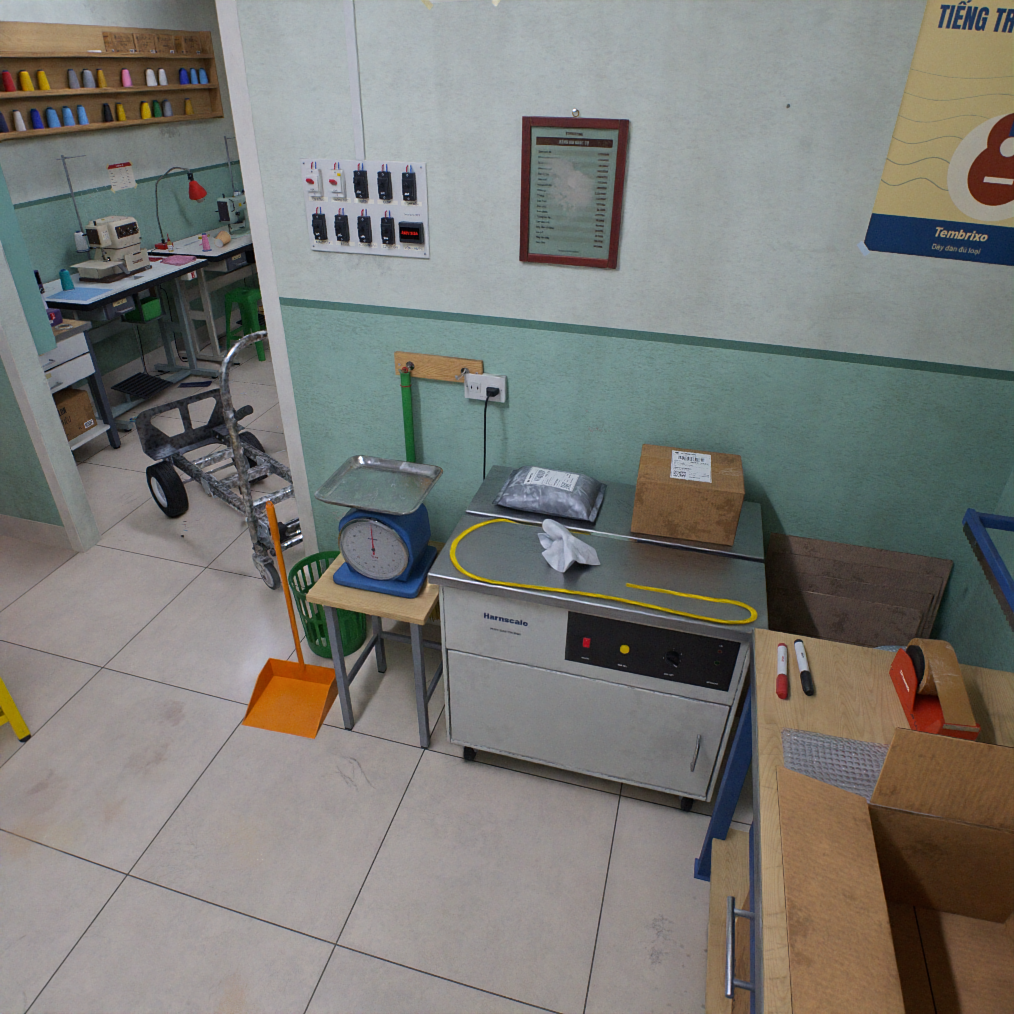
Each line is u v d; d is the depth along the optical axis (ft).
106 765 6.721
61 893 5.632
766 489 6.480
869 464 6.095
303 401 7.361
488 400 6.680
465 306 6.346
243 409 7.502
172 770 6.697
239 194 16.199
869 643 6.681
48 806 6.316
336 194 6.034
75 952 5.242
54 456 8.943
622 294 5.918
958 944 2.870
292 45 5.570
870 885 2.433
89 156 13.017
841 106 4.821
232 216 15.747
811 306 5.562
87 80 12.440
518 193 5.717
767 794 3.524
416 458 7.352
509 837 6.176
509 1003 5.034
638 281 5.827
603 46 5.021
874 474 6.129
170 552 9.724
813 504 6.430
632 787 6.629
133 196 14.229
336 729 7.168
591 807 6.442
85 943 5.303
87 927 5.408
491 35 5.172
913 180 4.927
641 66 5.024
